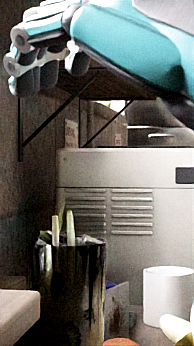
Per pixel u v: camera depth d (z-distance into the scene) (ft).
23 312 1.274
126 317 2.487
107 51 0.572
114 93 5.559
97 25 0.578
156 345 2.535
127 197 3.717
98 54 0.583
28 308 1.312
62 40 0.628
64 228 3.785
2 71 3.697
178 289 2.767
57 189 3.799
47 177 4.801
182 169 3.663
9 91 3.834
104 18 0.579
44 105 4.703
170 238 3.690
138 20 0.573
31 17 0.656
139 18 0.579
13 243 3.924
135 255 3.722
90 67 3.912
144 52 0.550
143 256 3.715
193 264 3.671
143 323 2.867
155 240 3.703
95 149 3.764
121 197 3.722
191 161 3.666
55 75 0.813
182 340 2.264
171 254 3.690
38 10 0.702
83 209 3.766
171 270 2.972
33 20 0.654
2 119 3.699
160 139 6.844
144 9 0.576
